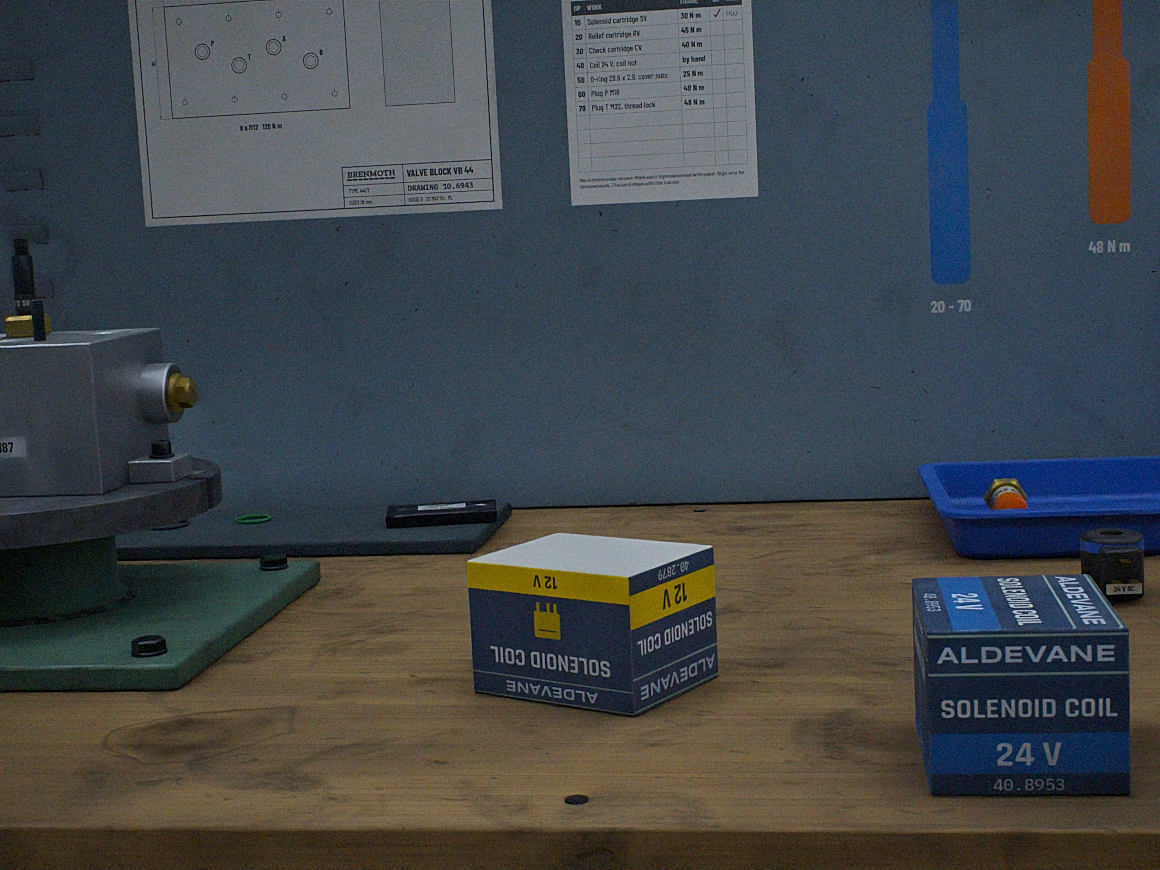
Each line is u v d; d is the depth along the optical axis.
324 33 1.427
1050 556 1.169
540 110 1.411
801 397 1.411
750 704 0.874
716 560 1.218
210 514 1.437
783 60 1.378
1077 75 1.348
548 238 1.423
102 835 0.748
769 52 1.379
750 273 1.404
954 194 1.373
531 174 1.418
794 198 1.391
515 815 0.733
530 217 1.423
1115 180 1.354
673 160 1.400
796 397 1.411
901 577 1.137
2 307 1.498
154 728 0.884
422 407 1.457
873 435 1.407
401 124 1.428
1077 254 1.366
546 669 0.888
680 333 1.418
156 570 1.204
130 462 1.080
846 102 1.376
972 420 1.394
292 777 0.797
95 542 1.091
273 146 1.446
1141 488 1.342
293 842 0.736
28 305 1.112
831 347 1.402
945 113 1.366
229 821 0.743
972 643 0.719
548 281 1.428
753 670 0.935
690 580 0.898
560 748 0.819
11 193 1.484
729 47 1.383
